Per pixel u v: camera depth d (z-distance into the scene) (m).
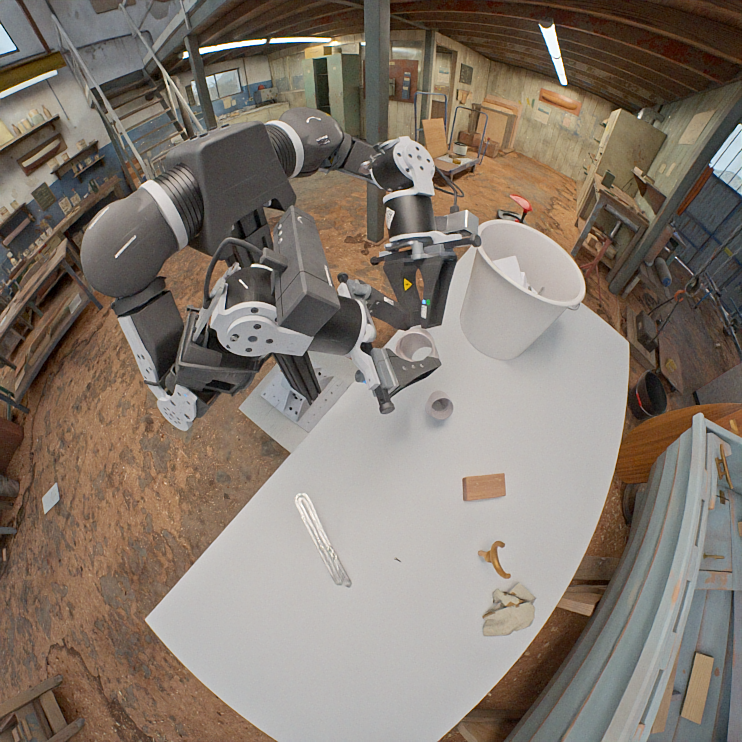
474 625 0.346
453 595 0.390
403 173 0.237
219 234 0.260
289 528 0.471
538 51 1.186
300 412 0.800
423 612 0.376
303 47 2.228
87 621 0.539
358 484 0.516
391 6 0.908
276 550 0.446
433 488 0.507
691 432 0.292
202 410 0.275
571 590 0.618
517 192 2.686
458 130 3.598
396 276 0.315
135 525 0.985
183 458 1.206
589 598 0.472
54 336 1.411
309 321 0.155
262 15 0.884
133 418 1.304
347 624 0.367
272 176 0.268
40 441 1.135
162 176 0.183
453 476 0.516
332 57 2.085
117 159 2.153
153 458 1.193
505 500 0.482
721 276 1.850
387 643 0.341
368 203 1.686
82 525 0.897
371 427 0.573
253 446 1.252
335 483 0.517
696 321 1.757
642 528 0.366
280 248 0.182
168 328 0.257
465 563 0.424
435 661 0.306
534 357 0.648
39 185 1.229
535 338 0.549
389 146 0.237
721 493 0.284
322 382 0.830
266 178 0.263
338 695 0.262
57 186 1.505
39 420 1.231
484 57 2.275
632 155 1.154
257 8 0.656
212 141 0.174
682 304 1.900
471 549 0.438
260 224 0.332
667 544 0.219
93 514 0.958
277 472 0.527
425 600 0.390
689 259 2.426
